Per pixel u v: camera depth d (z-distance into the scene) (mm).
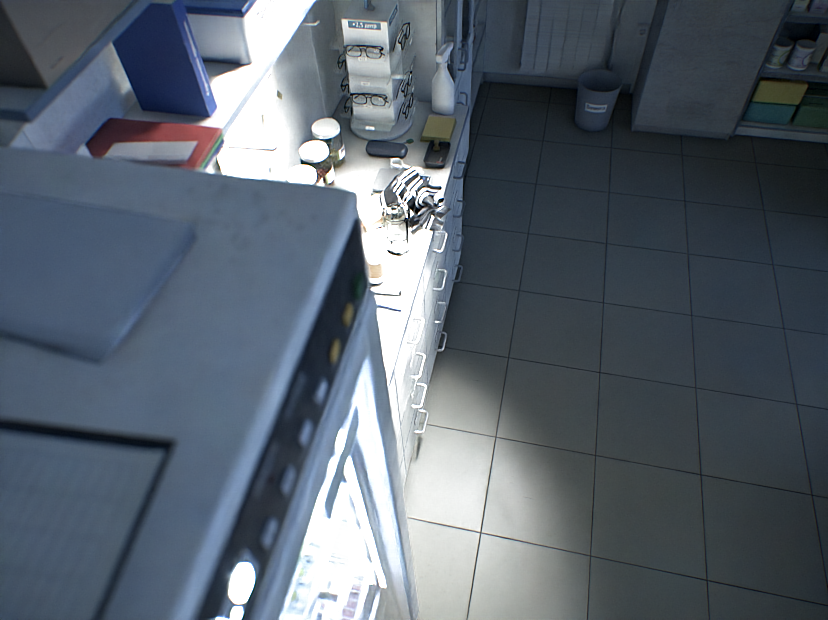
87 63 817
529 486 2385
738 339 2763
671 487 2360
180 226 567
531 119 3825
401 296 1823
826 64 3240
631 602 2118
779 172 3434
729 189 3366
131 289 522
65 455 439
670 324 2829
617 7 3563
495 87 4054
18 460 438
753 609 2090
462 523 2308
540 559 2217
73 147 1109
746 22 3082
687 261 3059
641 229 3207
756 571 2163
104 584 381
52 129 1056
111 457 436
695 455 2435
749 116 3549
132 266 539
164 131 1147
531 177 3492
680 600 2116
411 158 2215
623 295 2943
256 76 1294
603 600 2126
